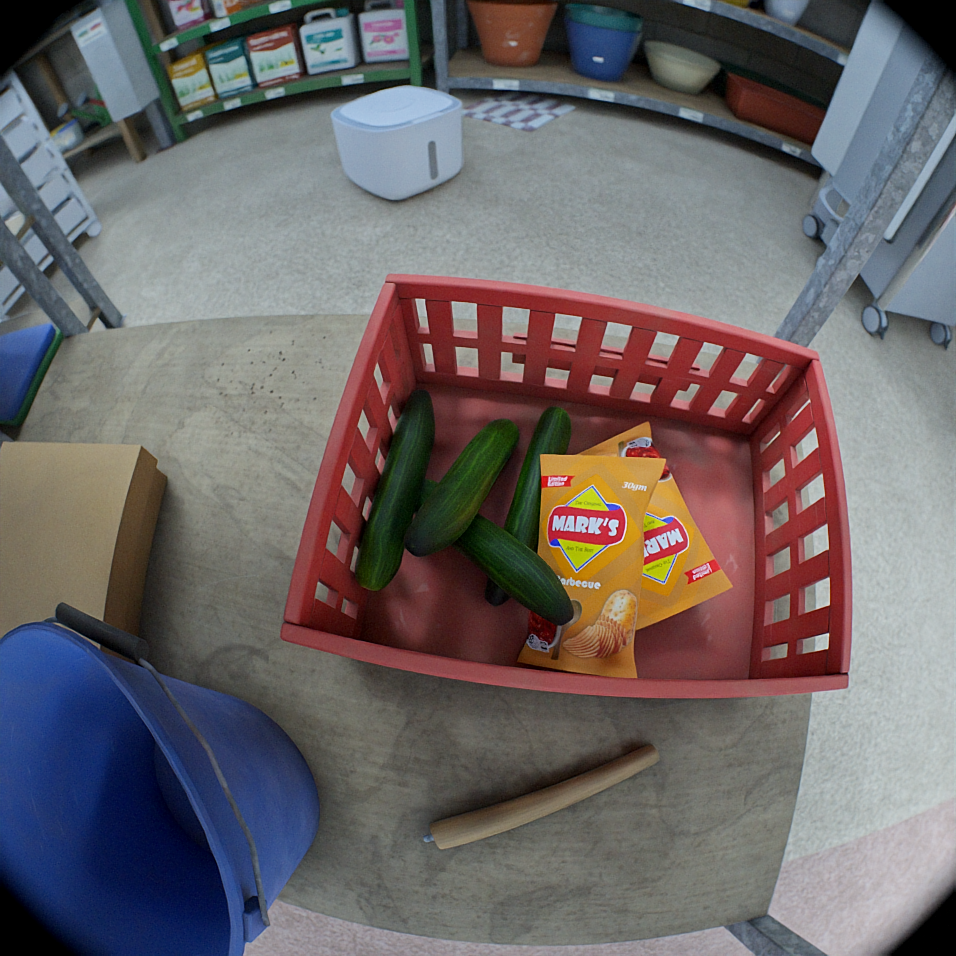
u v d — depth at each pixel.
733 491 0.478
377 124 0.778
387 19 1.003
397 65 1.160
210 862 0.316
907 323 0.887
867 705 0.547
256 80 1.174
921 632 0.583
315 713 0.411
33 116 0.584
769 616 0.401
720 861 0.331
